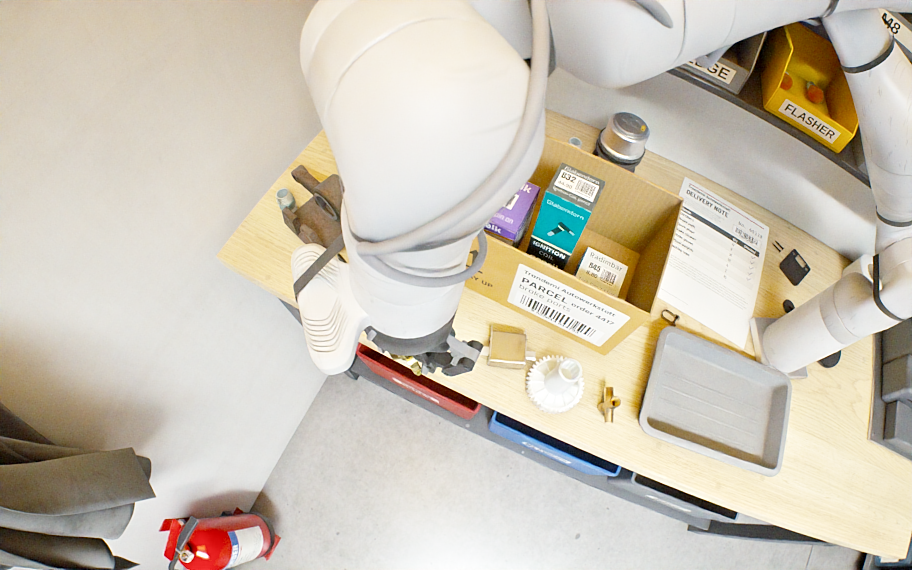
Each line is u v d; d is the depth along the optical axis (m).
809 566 1.111
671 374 0.582
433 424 1.407
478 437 1.390
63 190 0.369
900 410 0.504
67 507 0.312
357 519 1.253
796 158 0.614
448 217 0.121
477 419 1.284
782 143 0.609
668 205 0.555
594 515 1.271
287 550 1.190
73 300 0.435
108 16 0.319
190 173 0.564
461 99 0.098
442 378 0.581
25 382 0.378
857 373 0.581
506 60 0.104
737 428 0.543
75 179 0.380
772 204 0.724
